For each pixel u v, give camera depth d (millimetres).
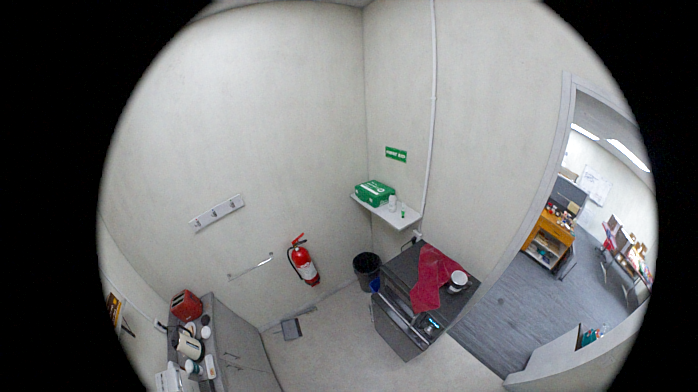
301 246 1213
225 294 950
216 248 788
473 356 1192
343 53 655
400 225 977
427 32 385
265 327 1415
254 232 955
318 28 453
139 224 274
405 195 1107
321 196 1182
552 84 188
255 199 864
